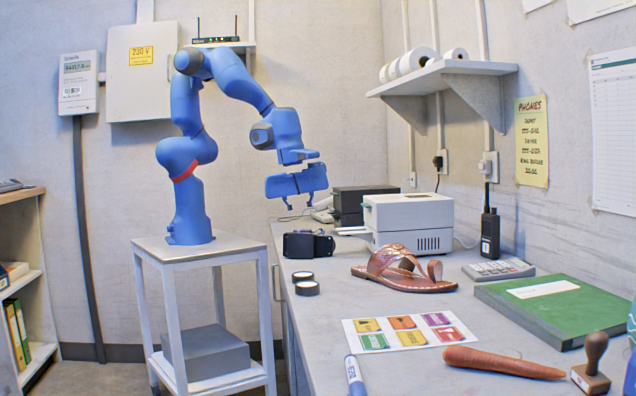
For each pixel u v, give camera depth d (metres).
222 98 2.235
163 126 2.211
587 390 0.467
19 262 2.078
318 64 2.277
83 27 2.109
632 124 0.709
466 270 1.046
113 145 2.187
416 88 1.543
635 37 0.668
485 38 1.245
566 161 0.937
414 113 1.792
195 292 2.299
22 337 1.892
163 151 1.660
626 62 0.702
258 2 2.213
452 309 0.834
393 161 2.260
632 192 0.722
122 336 2.270
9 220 2.117
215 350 1.737
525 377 0.547
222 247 1.691
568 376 0.527
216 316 2.106
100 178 2.192
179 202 1.741
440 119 1.620
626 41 0.693
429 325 0.758
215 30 2.200
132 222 2.231
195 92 1.730
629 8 0.668
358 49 2.294
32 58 2.084
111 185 2.202
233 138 2.259
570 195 0.928
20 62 2.075
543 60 0.986
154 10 2.151
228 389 1.666
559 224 0.974
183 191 1.729
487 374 0.573
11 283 1.880
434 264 0.962
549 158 1.004
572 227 0.924
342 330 0.769
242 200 2.290
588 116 0.844
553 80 0.957
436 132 1.700
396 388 0.563
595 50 0.790
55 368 2.123
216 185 2.268
